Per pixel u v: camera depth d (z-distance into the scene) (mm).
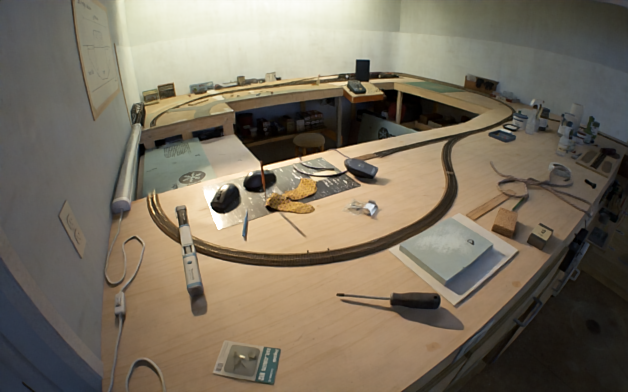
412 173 1069
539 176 1065
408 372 430
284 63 3091
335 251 697
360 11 3240
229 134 2013
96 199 700
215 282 610
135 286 582
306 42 3095
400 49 3703
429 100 3625
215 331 500
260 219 820
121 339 459
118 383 380
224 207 858
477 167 1126
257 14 2691
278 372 436
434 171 1086
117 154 1105
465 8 2688
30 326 278
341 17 3165
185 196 932
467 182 1010
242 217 826
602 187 987
